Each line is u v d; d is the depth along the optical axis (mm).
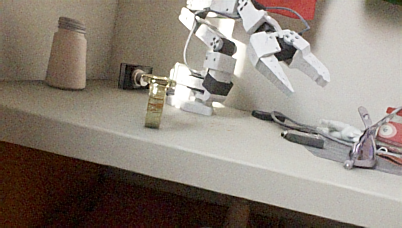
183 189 686
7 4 319
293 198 225
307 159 283
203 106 417
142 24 612
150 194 635
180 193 689
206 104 445
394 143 497
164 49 619
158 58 625
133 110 331
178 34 611
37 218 432
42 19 382
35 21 370
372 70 596
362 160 288
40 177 414
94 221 441
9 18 326
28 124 229
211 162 224
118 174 691
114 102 355
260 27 346
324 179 225
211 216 599
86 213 508
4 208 351
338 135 479
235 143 281
